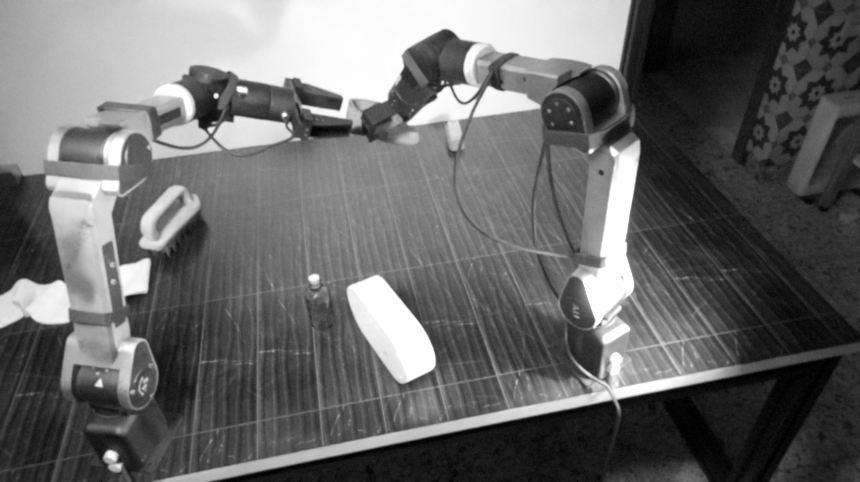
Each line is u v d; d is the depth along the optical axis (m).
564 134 0.735
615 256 0.835
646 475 1.603
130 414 0.818
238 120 1.428
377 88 1.448
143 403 0.810
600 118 0.745
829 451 1.640
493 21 1.405
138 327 1.050
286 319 1.053
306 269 1.145
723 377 0.966
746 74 3.254
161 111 0.827
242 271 1.147
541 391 0.927
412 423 0.893
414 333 0.901
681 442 1.670
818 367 1.023
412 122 1.521
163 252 1.194
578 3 1.419
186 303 1.089
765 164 2.494
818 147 2.285
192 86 0.899
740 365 0.955
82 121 1.358
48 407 0.935
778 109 2.378
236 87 0.964
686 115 2.960
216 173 1.393
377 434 0.881
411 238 1.202
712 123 2.897
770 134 2.440
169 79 1.339
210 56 1.327
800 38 2.221
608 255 0.826
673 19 3.166
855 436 1.671
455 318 1.042
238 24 1.298
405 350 0.887
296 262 1.161
